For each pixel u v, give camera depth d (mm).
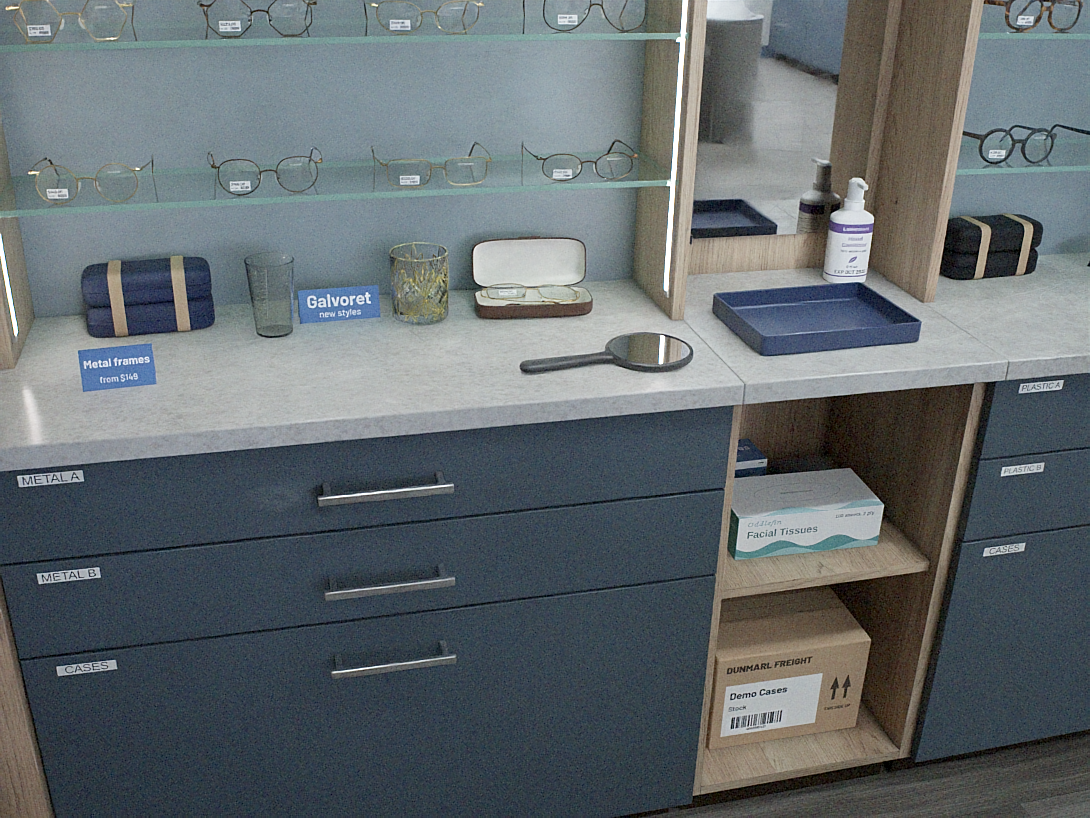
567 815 1720
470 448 1415
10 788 1439
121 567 1367
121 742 1472
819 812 1877
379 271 1685
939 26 1621
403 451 1394
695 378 1458
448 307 1626
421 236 1678
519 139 1653
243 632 1454
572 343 1551
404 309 1585
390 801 1624
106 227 1562
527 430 1424
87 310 1516
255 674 1478
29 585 1347
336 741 1555
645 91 1658
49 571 1346
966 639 1772
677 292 1619
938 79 1636
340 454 1375
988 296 1763
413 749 1594
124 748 1477
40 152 1500
